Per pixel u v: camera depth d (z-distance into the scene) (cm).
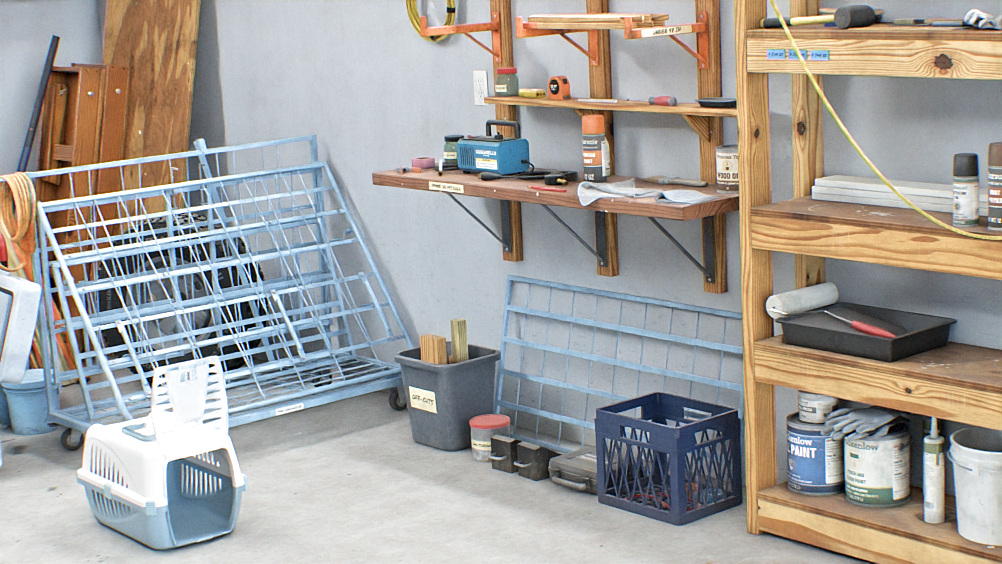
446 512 517.9
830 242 448.8
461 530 501.5
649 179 522.9
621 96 540.9
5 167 756.8
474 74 591.0
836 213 450.8
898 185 455.7
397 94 625.2
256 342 675.1
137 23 732.8
